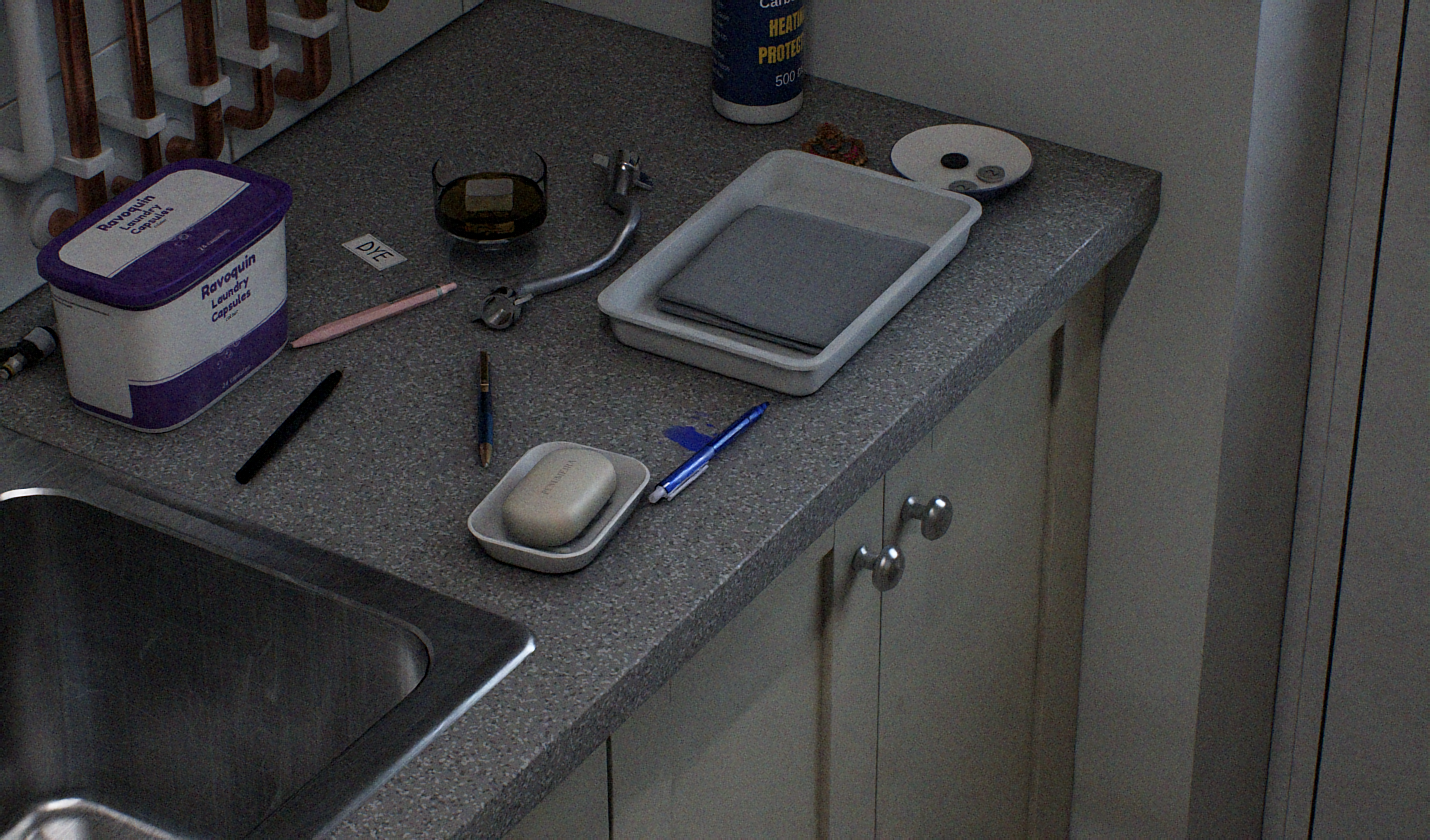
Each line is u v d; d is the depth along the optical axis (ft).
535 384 7.696
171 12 8.199
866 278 7.956
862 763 8.291
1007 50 8.598
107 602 7.417
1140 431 8.937
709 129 8.727
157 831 7.632
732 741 7.675
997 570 8.762
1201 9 8.227
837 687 8.027
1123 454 9.005
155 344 7.399
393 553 7.137
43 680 7.563
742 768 7.763
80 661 7.543
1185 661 9.224
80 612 7.474
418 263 8.163
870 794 8.391
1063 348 8.643
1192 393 8.785
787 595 7.701
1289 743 9.908
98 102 8.047
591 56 9.085
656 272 7.965
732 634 7.453
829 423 7.546
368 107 8.849
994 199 8.400
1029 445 8.702
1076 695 9.469
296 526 7.226
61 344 7.542
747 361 7.631
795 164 8.374
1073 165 8.544
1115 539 9.158
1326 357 9.198
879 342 7.834
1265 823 10.104
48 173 7.723
